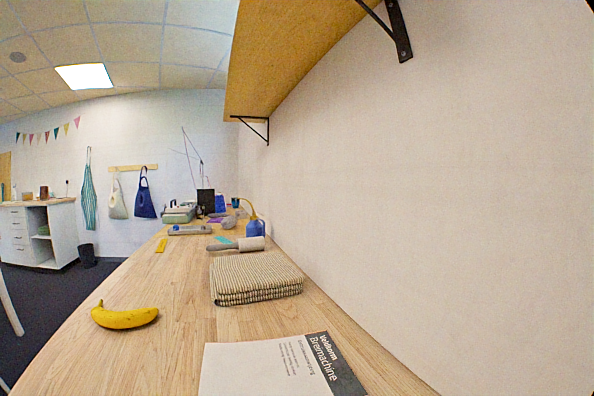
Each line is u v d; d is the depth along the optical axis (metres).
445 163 0.183
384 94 0.261
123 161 2.043
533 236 0.089
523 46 0.064
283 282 0.432
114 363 0.174
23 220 1.068
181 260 0.623
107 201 2.006
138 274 0.478
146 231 2.230
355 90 0.325
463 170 0.162
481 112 0.131
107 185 1.989
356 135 0.338
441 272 0.187
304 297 0.439
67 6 0.380
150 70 1.591
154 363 0.204
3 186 1.080
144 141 2.117
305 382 0.203
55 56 0.720
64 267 1.454
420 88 0.199
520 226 0.102
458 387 0.122
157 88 2.035
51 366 0.100
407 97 0.222
